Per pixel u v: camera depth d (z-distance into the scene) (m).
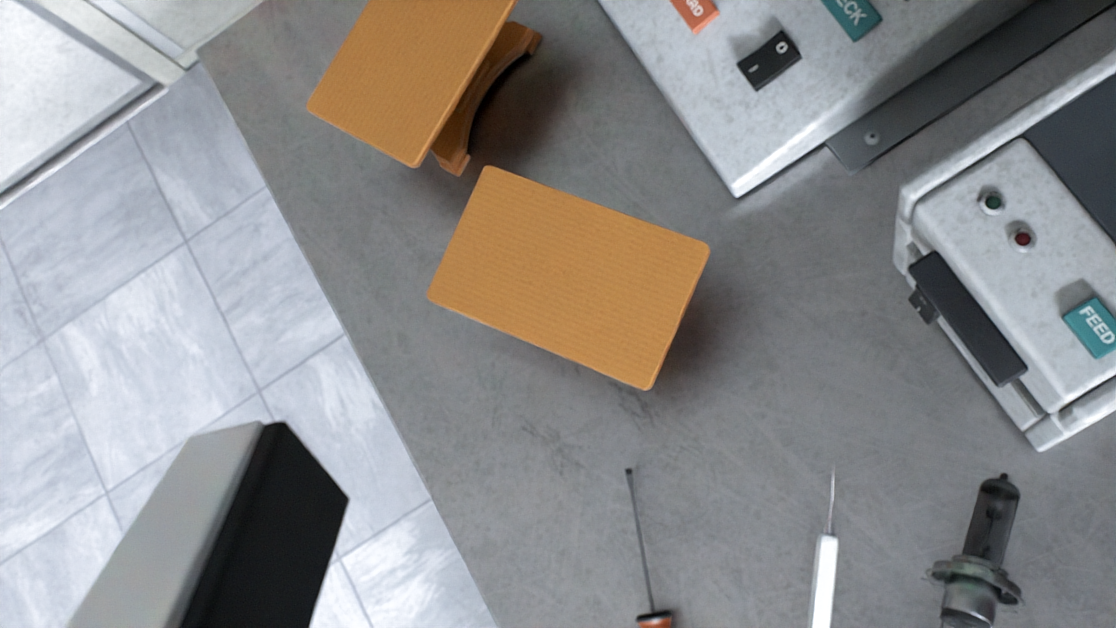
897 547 0.507
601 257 0.509
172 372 1.714
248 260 1.721
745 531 0.527
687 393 0.549
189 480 0.072
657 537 0.538
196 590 0.064
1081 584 0.484
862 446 0.521
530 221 0.523
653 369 0.490
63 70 1.707
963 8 0.501
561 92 0.606
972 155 0.416
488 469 0.569
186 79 1.831
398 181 0.622
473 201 0.533
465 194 0.608
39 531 1.716
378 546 1.558
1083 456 0.494
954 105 0.541
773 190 0.560
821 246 0.547
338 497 0.078
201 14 1.756
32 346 1.796
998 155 0.413
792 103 0.533
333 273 0.620
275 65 0.662
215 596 0.063
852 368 0.530
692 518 0.535
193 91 1.821
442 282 0.528
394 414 0.591
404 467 1.573
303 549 0.072
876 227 0.542
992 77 0.538
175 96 1.829
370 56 0.568
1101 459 0.492
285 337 1.673
